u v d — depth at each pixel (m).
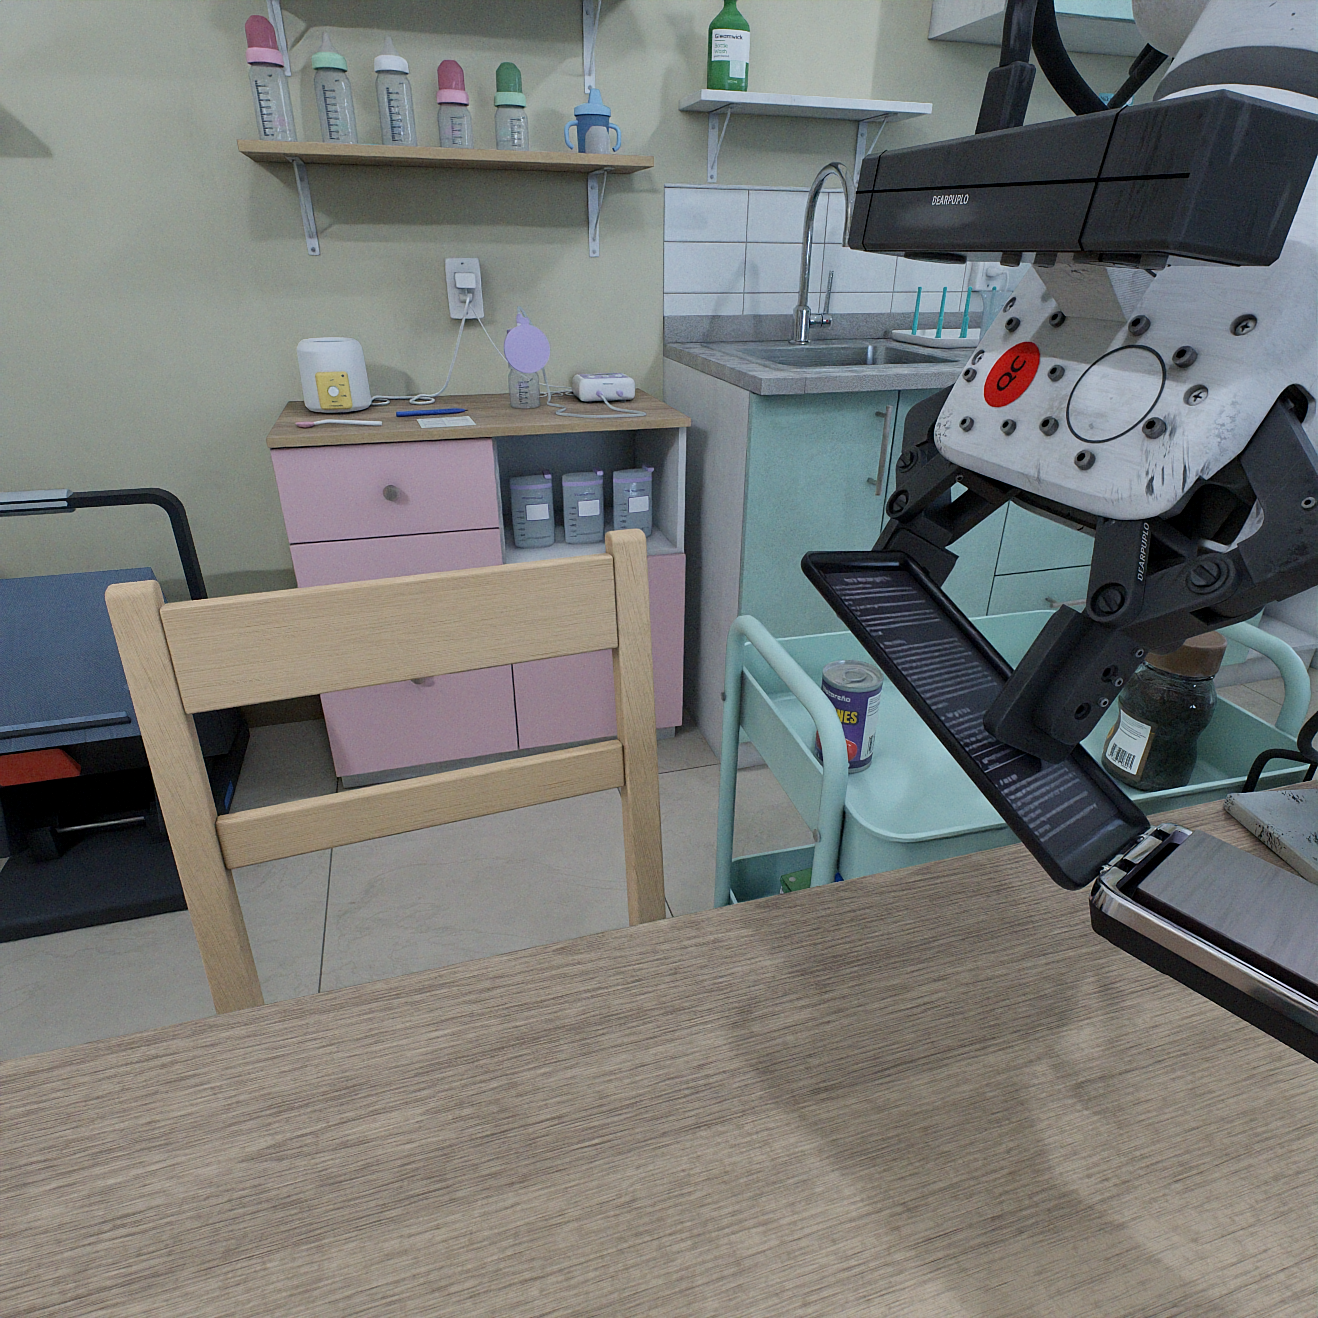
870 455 1.606
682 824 1.726
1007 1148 0.351
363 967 1.378
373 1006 0.414
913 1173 0.341
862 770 0.759
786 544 1.637
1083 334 0.232
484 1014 0.410
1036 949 0.451
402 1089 0.373
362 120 1.599
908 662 0.240
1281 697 2.242
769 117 1.805
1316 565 0.183
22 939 1.426
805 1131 0.357
